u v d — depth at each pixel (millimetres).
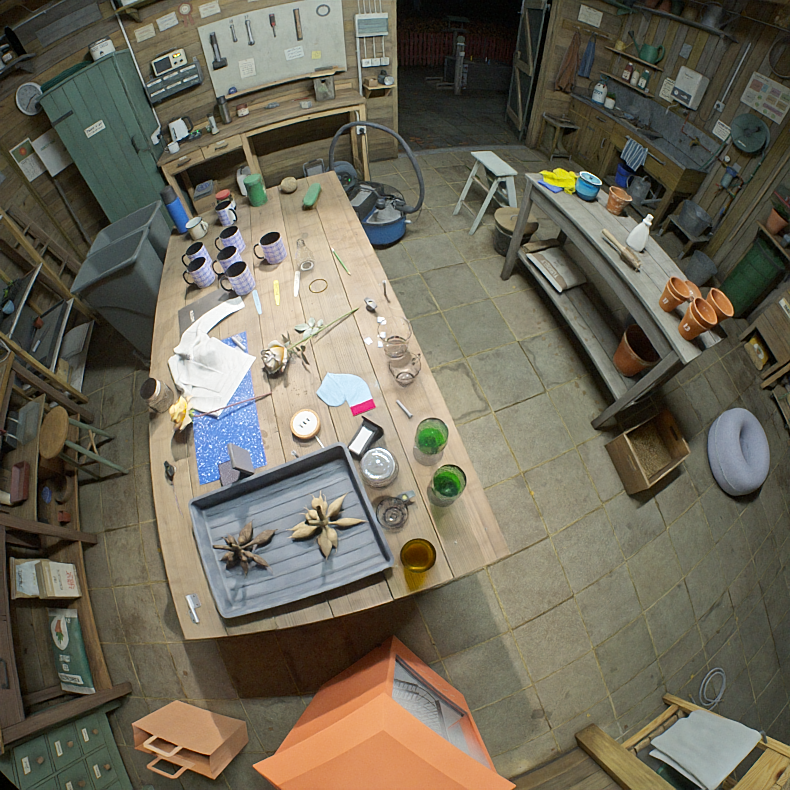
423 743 490
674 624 1146
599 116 2456
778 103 901
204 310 1053
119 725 786
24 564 841
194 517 712
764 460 1306
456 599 1338
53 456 1034
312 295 1082
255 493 791
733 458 1354
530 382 1836
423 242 2351
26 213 1355
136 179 1761
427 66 5810
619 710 950
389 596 688
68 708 519
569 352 1928
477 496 796
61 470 1352
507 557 1422
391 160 2988
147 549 1368
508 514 1516
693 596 1202
